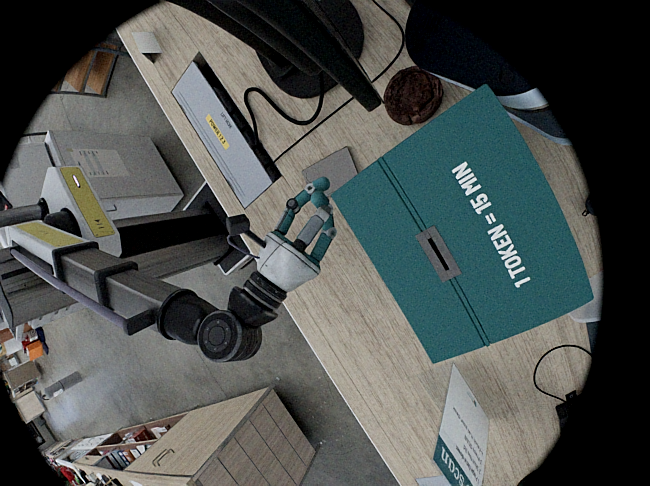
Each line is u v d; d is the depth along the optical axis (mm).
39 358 5417
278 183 533
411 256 229
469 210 199
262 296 348
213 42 498
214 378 2371
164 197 1689
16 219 689
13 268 682
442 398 513
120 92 1886
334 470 2064
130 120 1918
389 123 415
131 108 1879
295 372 1920
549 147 324
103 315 382
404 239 228
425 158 202
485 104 172
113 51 1302
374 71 399
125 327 359
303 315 601
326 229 384
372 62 395
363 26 381
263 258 350
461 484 335
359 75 233
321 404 1903
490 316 214
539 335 402
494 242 197
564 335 382
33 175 1119
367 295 520
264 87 485
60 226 659
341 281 536
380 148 433
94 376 3812
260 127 513
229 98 643
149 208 1698
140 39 527
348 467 1985
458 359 477
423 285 232
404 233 226
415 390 534
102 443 3581
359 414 615
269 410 1809
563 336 383
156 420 2986
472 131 182
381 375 559
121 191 1444
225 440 1476
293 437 1848
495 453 492
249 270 1827
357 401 606
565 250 175
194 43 517
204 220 1413
